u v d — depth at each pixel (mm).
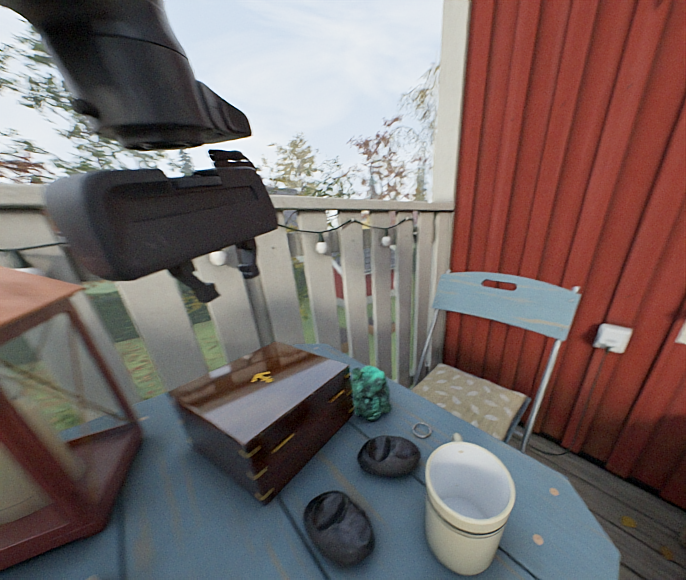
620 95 757
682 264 781
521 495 313
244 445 264
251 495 318
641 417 950
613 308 915
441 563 253
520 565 253
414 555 259
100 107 179
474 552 223
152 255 206
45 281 295
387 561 255
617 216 853
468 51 1021
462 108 1096
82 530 269
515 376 1291
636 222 825
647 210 786
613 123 783
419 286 1245
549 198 955
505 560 254
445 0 1004
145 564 255
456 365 1549
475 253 1251
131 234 192
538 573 245
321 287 860
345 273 914
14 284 264
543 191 962
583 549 262
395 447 338
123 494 321
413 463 332
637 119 761
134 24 171
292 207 702
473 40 980
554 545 265
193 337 641
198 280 251
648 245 806
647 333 885
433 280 1337
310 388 349
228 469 327
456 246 1290
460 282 903
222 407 316
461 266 1303
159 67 183
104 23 162
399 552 261
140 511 302
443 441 389
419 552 261
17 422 216
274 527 284
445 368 981
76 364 297
